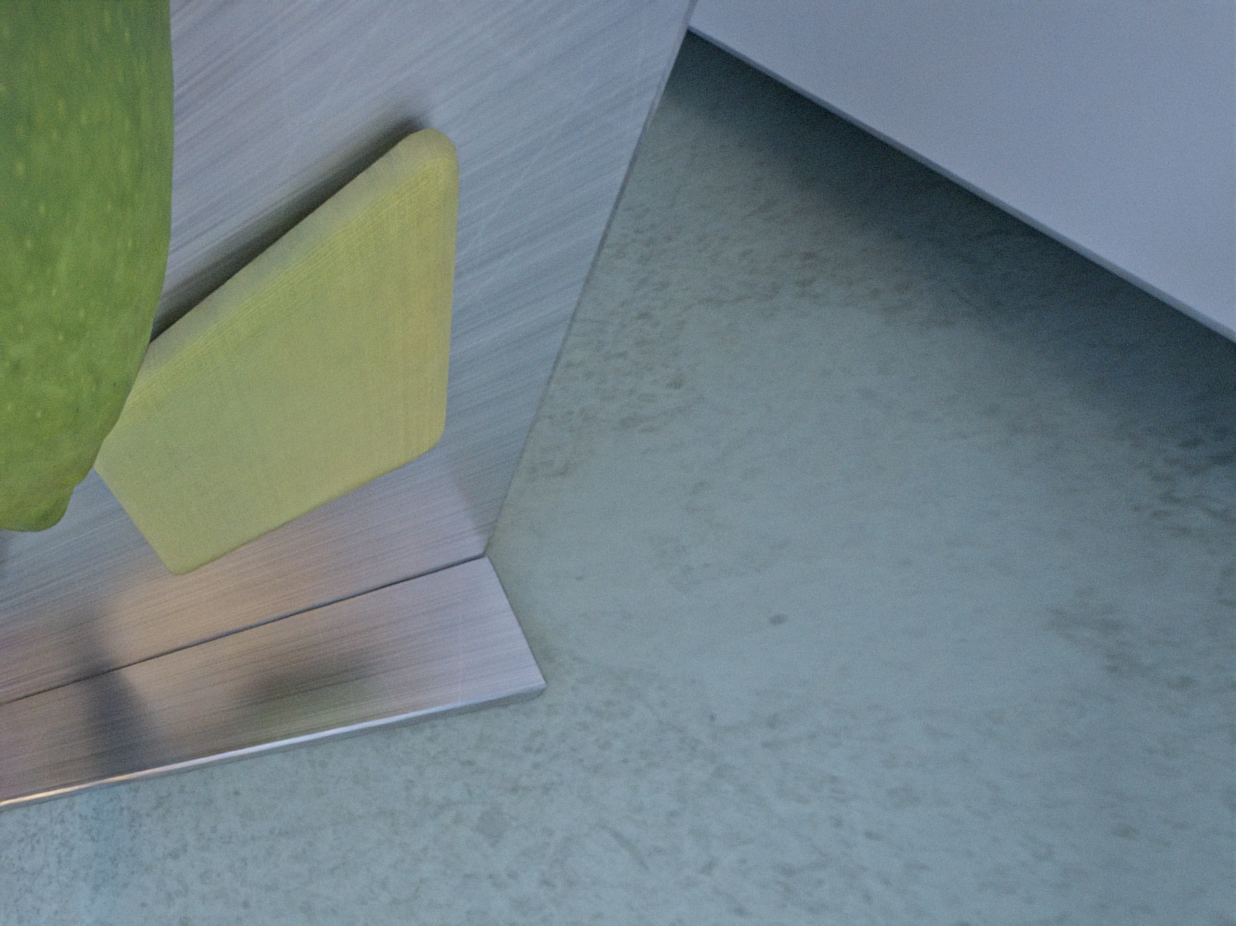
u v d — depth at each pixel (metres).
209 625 0.242
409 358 0.116
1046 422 0.162
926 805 0.142
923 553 0.162
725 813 0.159
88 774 0.254
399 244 0.096
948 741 0.145
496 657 0.192
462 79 0.089
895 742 0.149
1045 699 0.140
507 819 0.183
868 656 0.159
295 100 0.090
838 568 0.170
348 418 0.129
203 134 0.093
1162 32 0.129
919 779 0.145
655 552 0.195
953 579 0.157
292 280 0.101
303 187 0.101
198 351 0.112
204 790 0.239
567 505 0.216
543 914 0.169
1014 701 0.142
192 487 0.145
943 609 0.156
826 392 0.191
